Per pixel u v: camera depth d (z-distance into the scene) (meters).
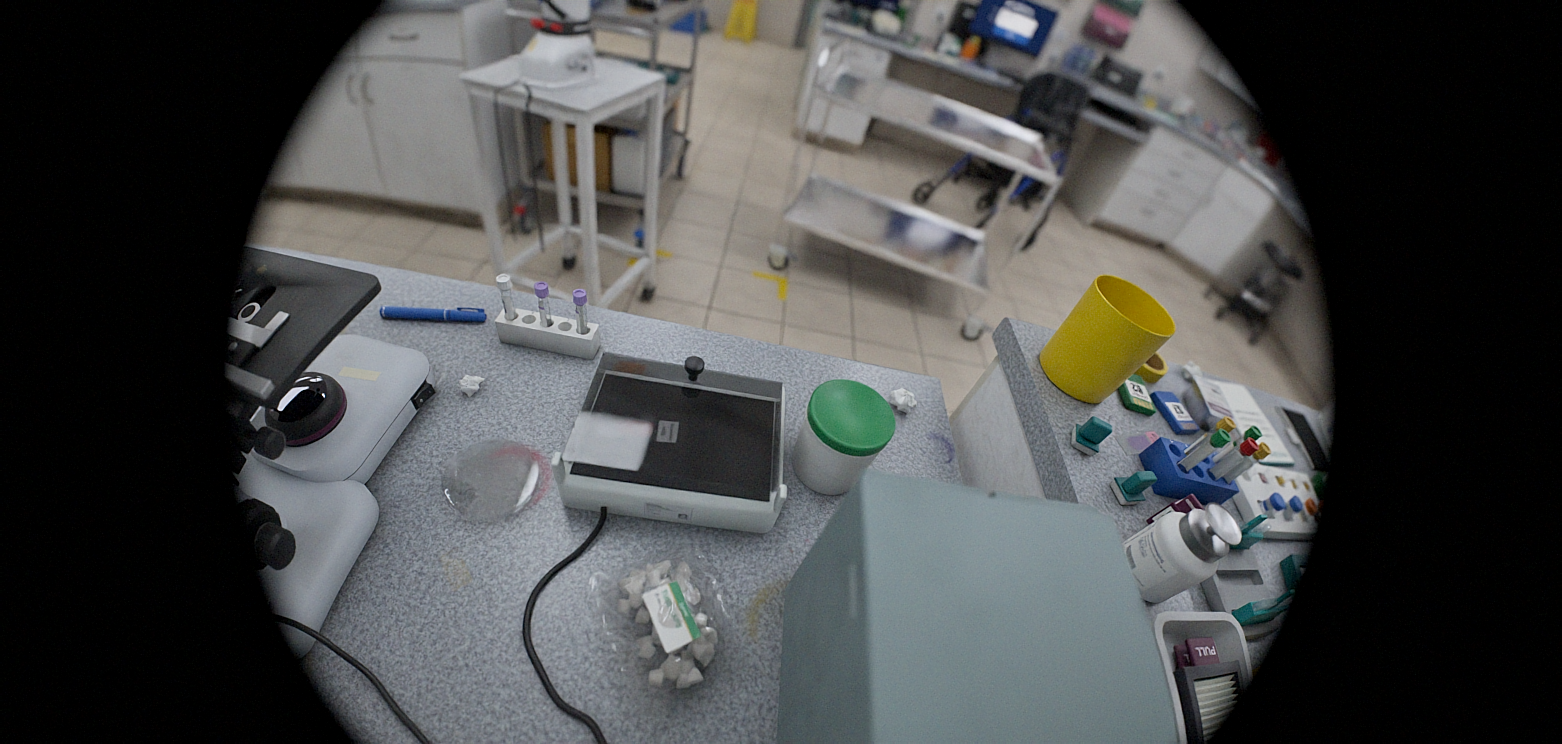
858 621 0.252
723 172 2.704
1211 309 3.153
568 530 0.443
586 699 0.356
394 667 0.331
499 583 0.397
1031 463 0.519
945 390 1.881
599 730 0.338
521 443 0.490
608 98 1.086
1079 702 0.229
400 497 0.421
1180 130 2.845
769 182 2.743
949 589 0.259
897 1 2.940
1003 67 3.119
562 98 1.039
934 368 1.956
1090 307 0.485
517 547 0.421
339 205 1.839
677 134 2.419
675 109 2.244
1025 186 2.491
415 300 0.583
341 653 0.305
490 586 0.393
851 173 3.093
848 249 2.434
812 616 0.341
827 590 0.319
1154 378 0.588
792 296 2.067
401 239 1.778
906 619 0.243
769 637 0.420
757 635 0.419
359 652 0.329
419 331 0.553
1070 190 3.749
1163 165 3.063
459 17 1.296
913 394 0.670
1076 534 0.302
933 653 0.234
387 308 0.546
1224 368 2.608
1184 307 3.026
